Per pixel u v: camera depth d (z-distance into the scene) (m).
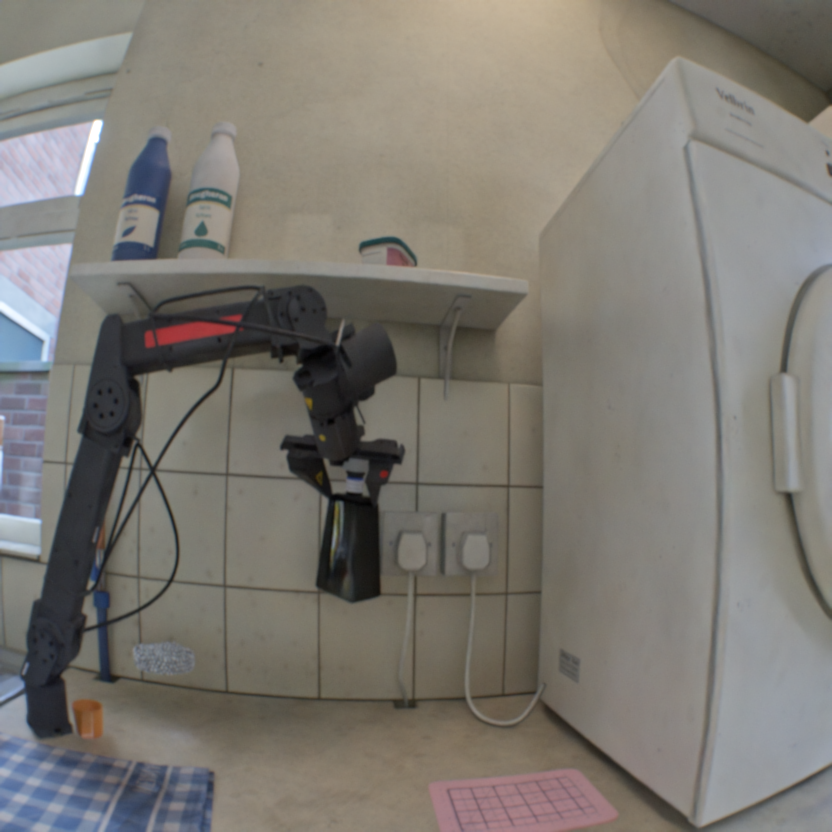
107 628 0.760
